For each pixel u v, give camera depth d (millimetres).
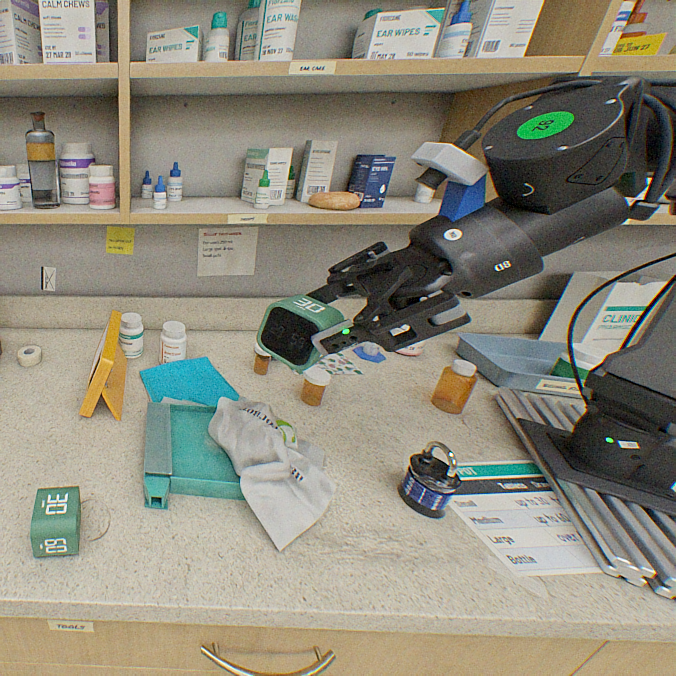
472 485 496
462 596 375
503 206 255
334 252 847
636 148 213
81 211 621
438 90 668
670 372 412
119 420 618
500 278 251
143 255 866
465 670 426
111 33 680
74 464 534
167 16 666
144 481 478
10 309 912
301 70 515
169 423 565
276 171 644
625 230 803
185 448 538
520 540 427
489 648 404
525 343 777
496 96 620
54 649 439
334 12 655
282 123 732
